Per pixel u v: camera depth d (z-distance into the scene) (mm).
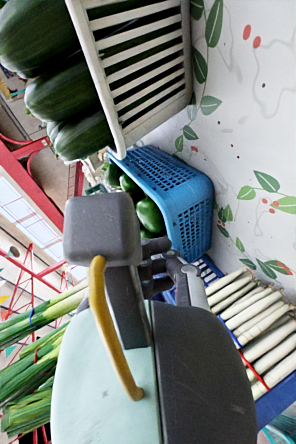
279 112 186
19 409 452
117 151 268
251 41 178
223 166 297
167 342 68
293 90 167
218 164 305
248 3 166
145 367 61
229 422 59
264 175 238
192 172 360
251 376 267
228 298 331
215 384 65
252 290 327
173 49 229
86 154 288
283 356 261
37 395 487
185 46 234
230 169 287
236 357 77
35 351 565
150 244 164
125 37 197
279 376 255
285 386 334
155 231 352
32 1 169
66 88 223
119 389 58
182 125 341
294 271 272
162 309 82
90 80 227
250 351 275
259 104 200
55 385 76
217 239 437
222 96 236
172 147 413
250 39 178
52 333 784
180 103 275
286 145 196
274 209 250
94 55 183
